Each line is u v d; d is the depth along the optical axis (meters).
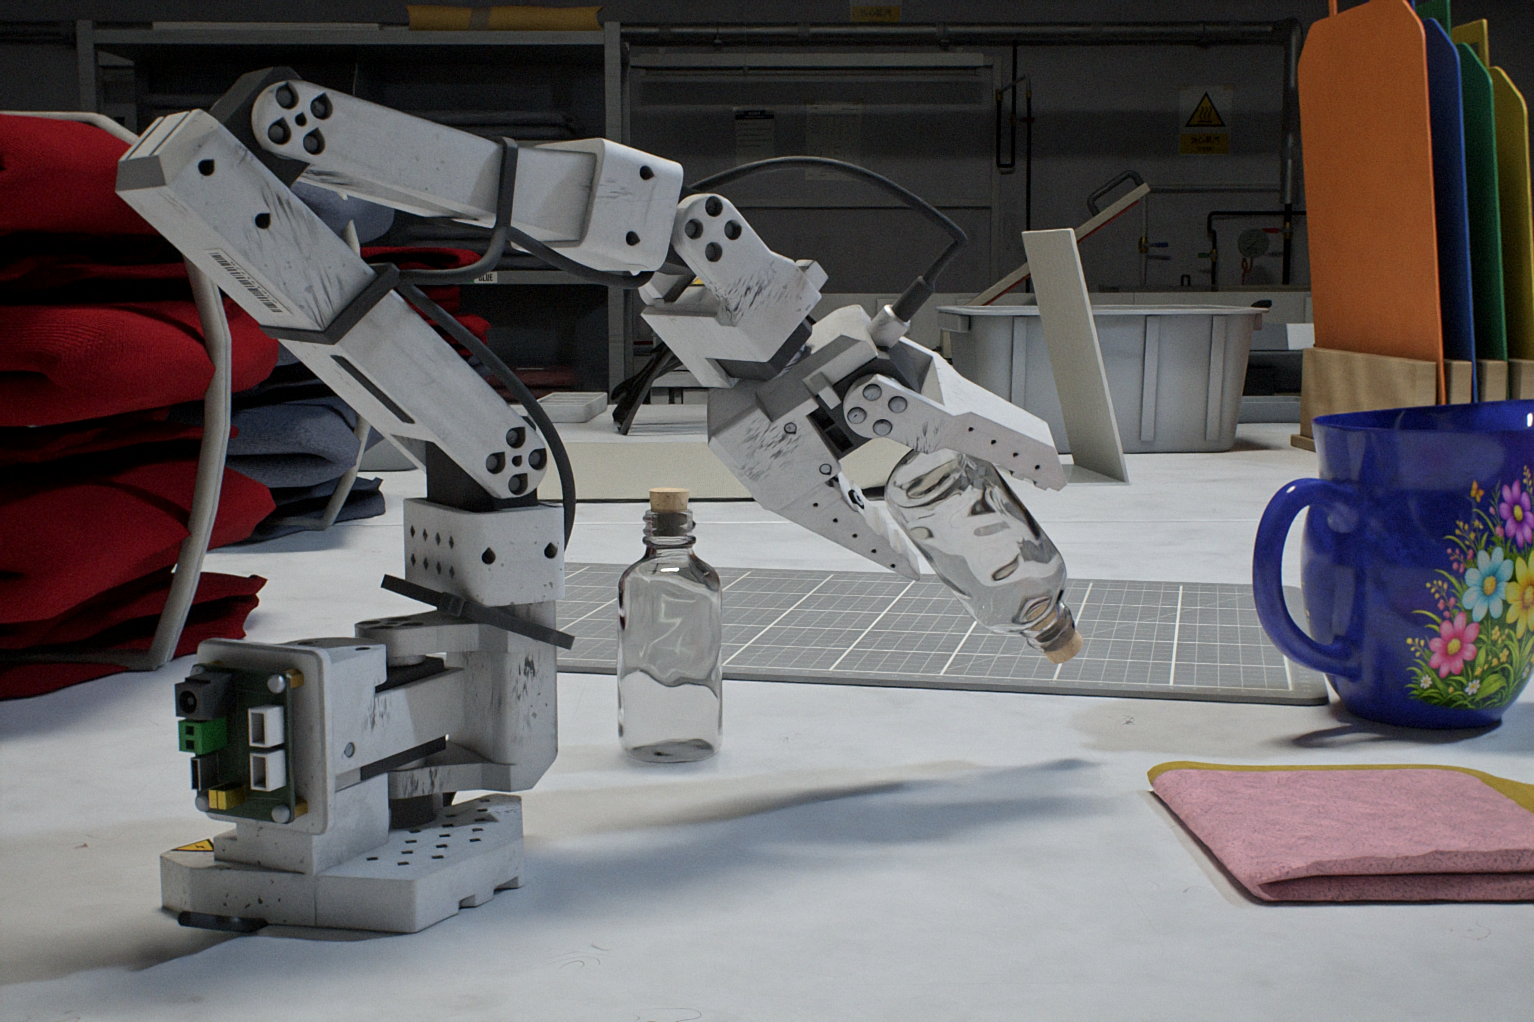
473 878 0.570
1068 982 0.512
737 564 1.223
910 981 0.513
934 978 0.515
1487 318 1.709
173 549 0.925
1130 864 0.612
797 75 7.180
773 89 7.540
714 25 7.405
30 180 0.778
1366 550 0.772
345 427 1.360
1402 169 1.706
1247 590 1.100
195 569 0.902
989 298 4.729
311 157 0.546
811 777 0.716
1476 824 0.626
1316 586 0.797
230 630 0.982
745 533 1.364
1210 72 7.559
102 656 0.905
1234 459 1.866
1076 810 0.672
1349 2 7.534
